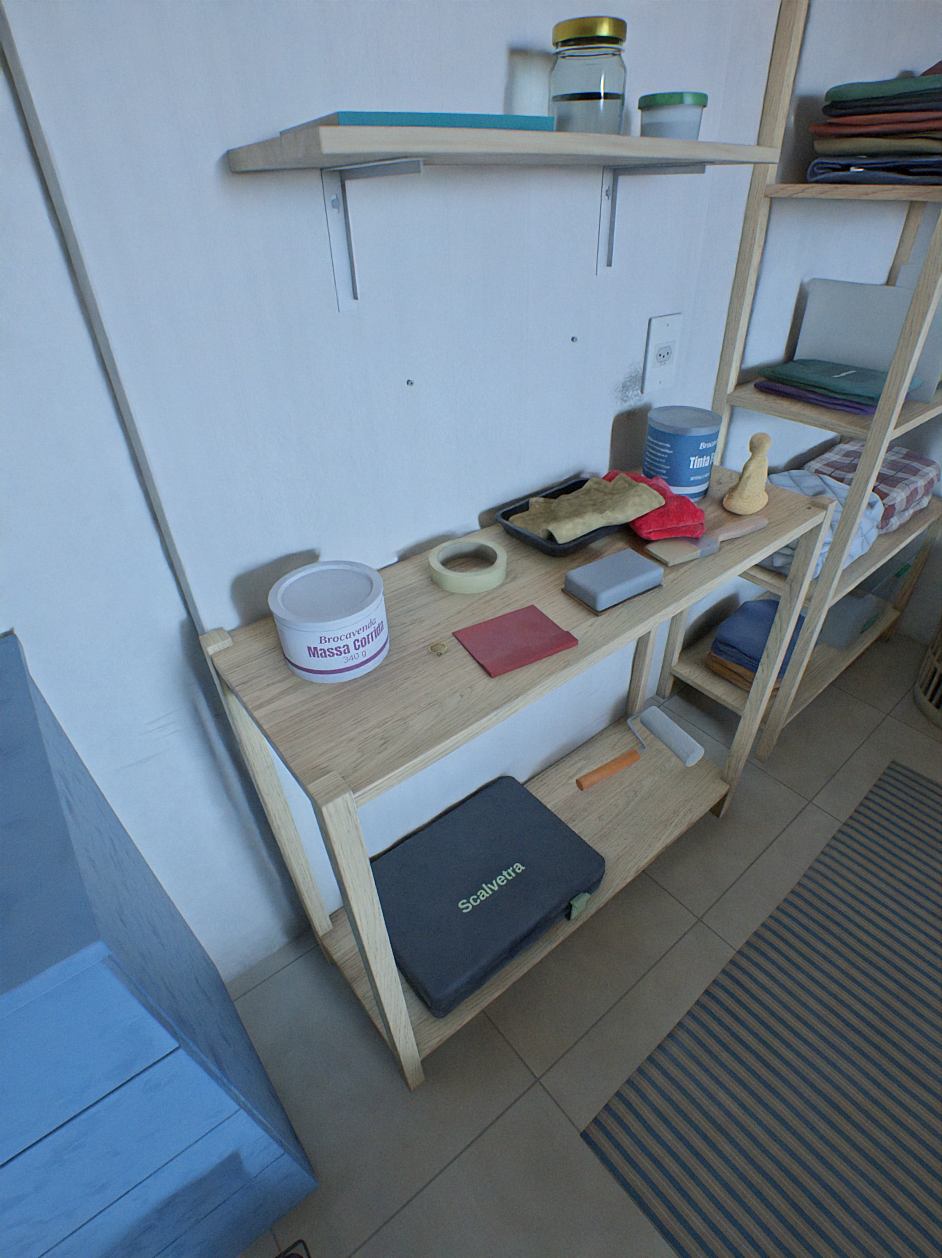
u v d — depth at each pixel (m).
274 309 0.585
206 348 0.563
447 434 0.791
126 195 0.468
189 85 0.458
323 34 0.496
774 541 0.847
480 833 1.153
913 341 0.918
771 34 0.883
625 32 0.546
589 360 0.887
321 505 0.723
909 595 1.780
